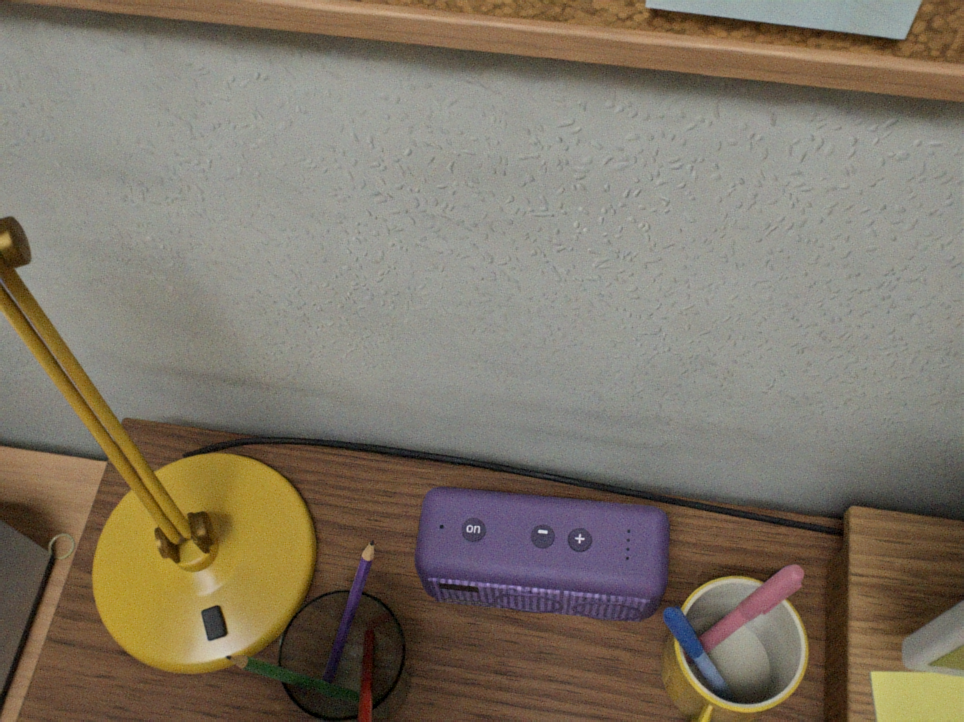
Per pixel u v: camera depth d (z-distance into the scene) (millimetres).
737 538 752
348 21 399
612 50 390
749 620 650
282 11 399
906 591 633
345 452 789
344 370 736
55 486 910
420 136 484
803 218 494
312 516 767
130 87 486
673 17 376
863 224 490
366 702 609
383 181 522
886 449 710
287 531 743
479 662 717
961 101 385
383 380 741
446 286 606
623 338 628
